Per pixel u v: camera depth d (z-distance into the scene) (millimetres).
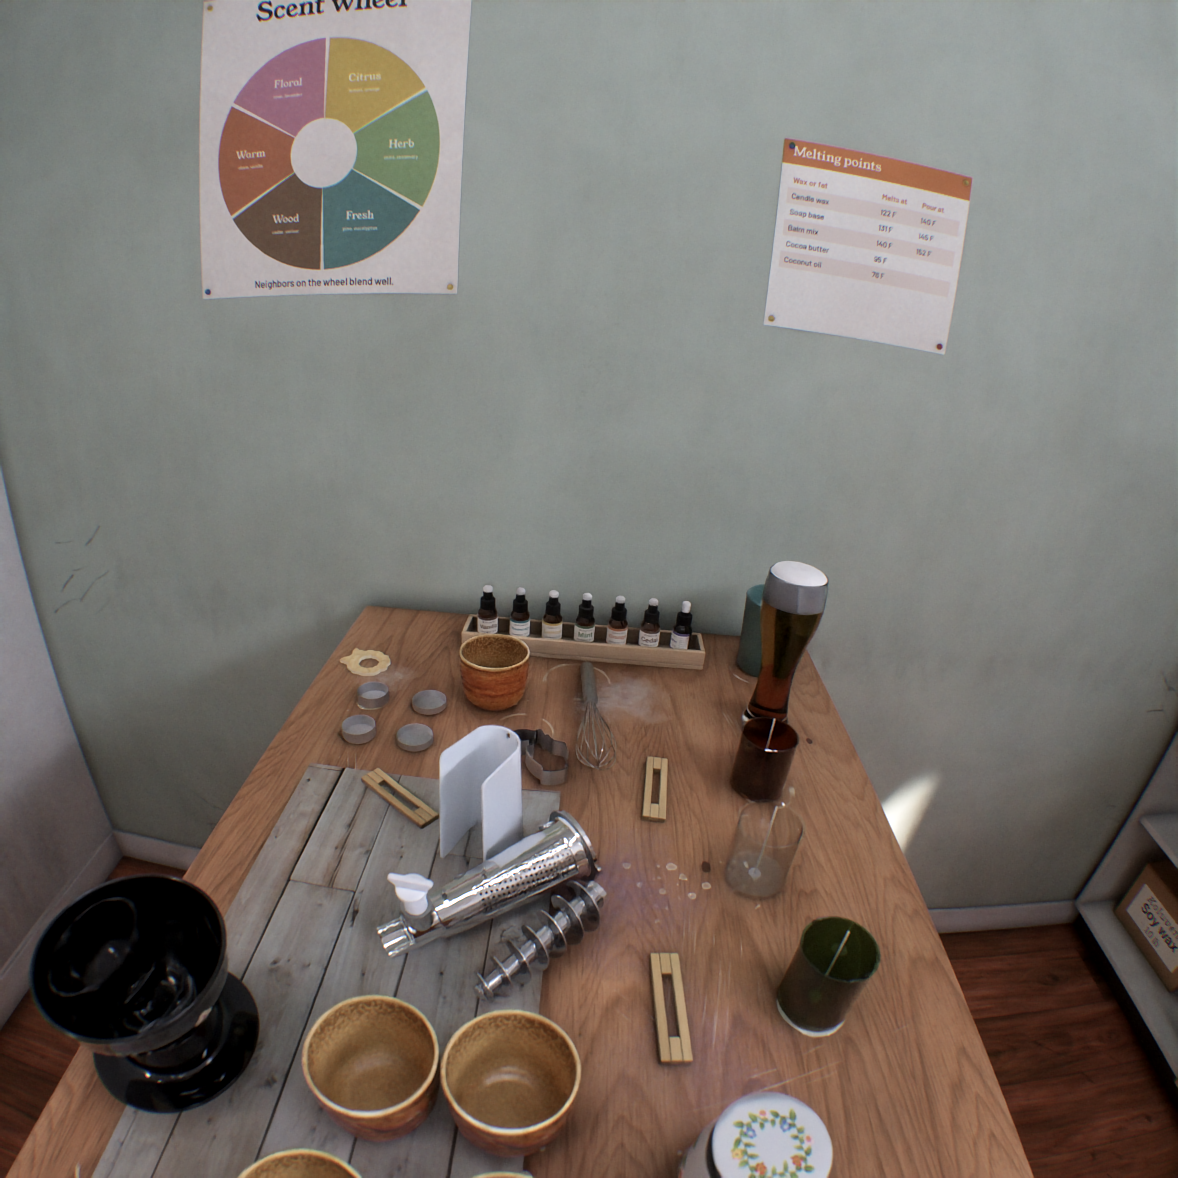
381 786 793
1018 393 1014
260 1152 390
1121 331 946
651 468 1116
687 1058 496
